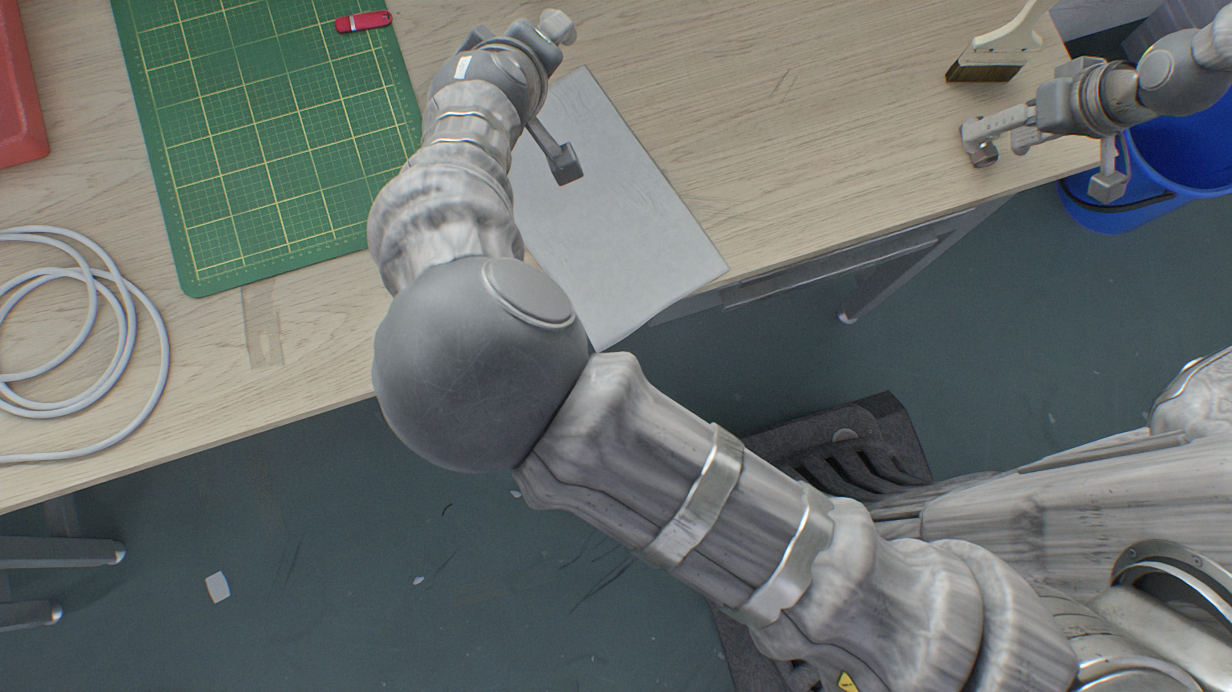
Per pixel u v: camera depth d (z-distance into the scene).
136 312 0.911
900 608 0.362
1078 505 0.490
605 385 0.346
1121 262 1.798
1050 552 0.531
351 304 0.920
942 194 0.970
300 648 1.579
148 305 0.905
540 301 0.344
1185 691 0.369
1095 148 0.989
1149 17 1.813
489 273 0.343
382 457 1.660
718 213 0.956
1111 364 1.748
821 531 0.361
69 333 0.904
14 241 0.923
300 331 0.912
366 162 0.952
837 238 0.955
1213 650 0.393
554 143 0.700
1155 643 0.412
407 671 1.576
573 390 0.347
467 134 0.482
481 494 1.651
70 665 1.560
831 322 1.749
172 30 0.980
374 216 0.419
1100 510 0.471
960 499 0.630
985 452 1.700
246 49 0.978
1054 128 0.825
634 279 0.934
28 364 0.895
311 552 1.617
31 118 0.923
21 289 0.905
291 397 0.896
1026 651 0.352
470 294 0.335
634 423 0.350
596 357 0.361
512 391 0.330
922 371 1.732
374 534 1.628
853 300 1.656
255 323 0.912
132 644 1.571
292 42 0.982
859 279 1.612
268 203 0.938
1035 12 0.871
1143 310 1.776
